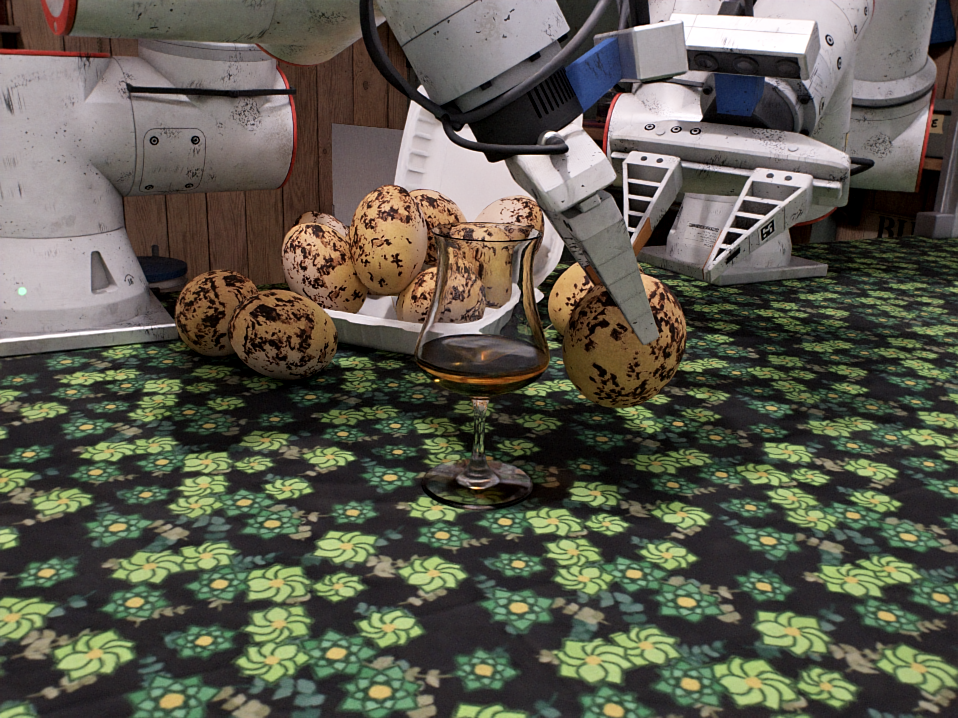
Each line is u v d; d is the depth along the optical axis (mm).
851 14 633
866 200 2258
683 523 483
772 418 637
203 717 329
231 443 566
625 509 497
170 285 2909
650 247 1174
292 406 630
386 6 447
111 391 647
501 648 374
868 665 371
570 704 342
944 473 557
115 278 760
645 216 565
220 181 810
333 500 496
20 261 721
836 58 616
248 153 800
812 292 1021
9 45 2888
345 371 706
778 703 346
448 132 442
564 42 2849
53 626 378
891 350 809
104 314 750
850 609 410
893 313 940
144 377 678
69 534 452
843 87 661
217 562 431
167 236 3275
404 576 424
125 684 345
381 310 833
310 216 916
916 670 369
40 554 433
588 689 351
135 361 713
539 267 865
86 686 343
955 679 364
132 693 340
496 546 454
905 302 989
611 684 354
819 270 1099
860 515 499
